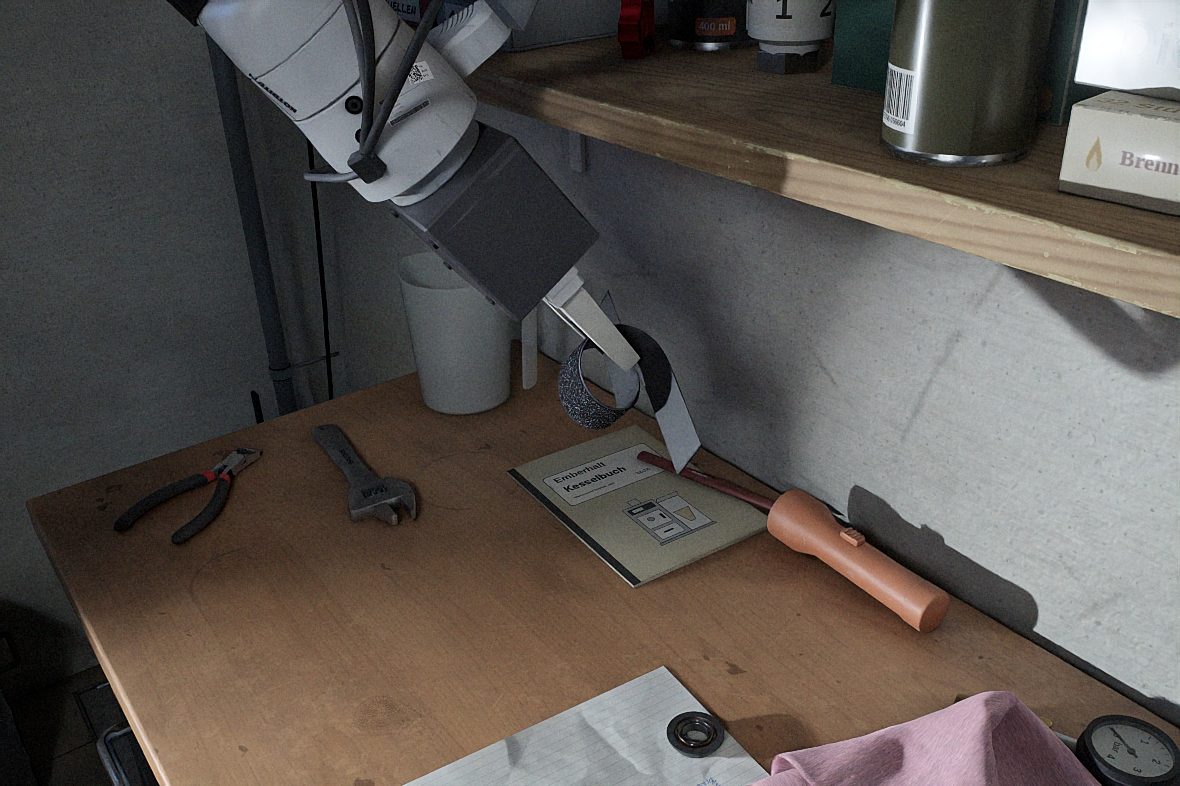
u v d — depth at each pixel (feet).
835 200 1.547
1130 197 1.317
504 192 1.655
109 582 2.856
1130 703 2.352
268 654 2.583
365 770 2.251
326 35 1.489
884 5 1.842
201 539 3.019
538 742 2.302
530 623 2.654
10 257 5.528
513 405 3.669
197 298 6.208
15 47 5.203
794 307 2.912
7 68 5.215
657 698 2.407
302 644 2.611
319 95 1.534
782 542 2.920
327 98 1.538
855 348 2.775
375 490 3.137
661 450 3.350
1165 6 1.298
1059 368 2.305
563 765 2.243
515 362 3.967
